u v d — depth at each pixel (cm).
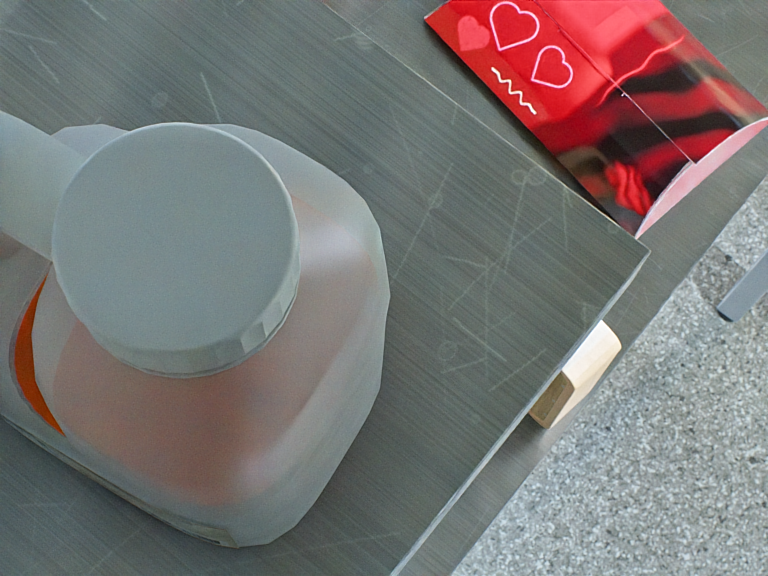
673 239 119.9
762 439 207.5
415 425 52.9
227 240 34.9
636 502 205.0
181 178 35.2
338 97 55.9
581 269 54.4
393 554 51.8
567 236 54.7
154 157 35.4
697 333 211.0
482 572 202.2
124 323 34.3
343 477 52.4
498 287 54.2
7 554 51.5
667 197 118.3
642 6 121.7
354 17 124.0
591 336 100.2
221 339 34.3
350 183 55.1
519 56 120.1
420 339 53.7
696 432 207.5
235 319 34.4
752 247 214.3
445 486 52.4
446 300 54.0
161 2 56.7
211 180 35.2
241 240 34.9
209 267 34.7
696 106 118.2
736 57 123.8
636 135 117.7
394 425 52.9
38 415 43.4
